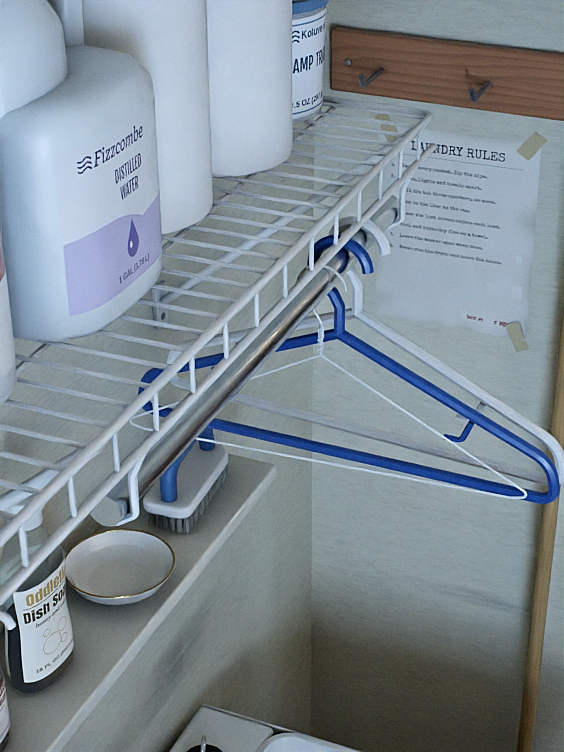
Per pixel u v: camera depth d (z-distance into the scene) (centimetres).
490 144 180.4
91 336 144.1
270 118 120.1
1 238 84.9
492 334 193.0
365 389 206.0
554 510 194.1
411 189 187.8
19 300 93.6
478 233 187.0
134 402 88.7
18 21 86.6
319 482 217.6
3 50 86.1
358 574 223.1
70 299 93.5
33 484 89.7
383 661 229.7
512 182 181.7
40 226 90.6
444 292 193.2
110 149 91.8
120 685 167.6
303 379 205.3
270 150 121.5
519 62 171.9
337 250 116.6
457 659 223.2
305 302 117.7
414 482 210.4
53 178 89.2
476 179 183.5
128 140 93.9
